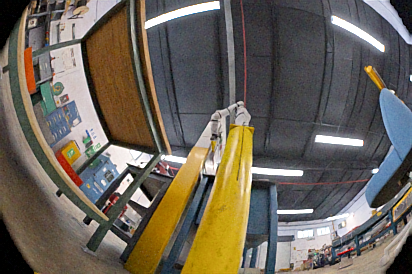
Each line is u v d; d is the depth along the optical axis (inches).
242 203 13.06
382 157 101.29
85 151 106.50
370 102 84.74
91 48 22.13
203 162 44.34
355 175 152.81
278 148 182.05
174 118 191.61
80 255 5.80
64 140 78.52
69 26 43.29
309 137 156.47
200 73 155.51
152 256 16.96
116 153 157.85
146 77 23.89
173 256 18.72
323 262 70.78
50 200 10.74
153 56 155.66
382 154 98.94
